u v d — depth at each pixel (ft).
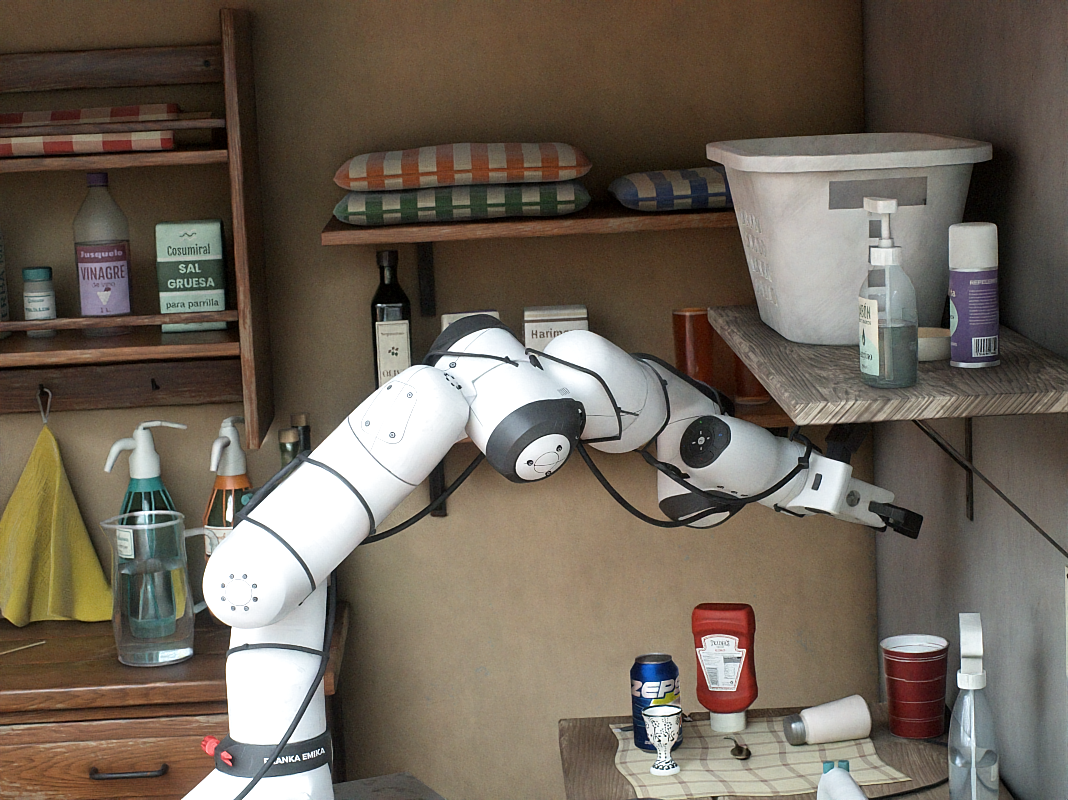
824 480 9.853
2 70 12.425
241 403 12.765
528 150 11.849
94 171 12.565
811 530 12.953
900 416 7.837
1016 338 9.128
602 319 12.754
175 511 12.524
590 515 12.907
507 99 12.572
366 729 13.043
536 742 13.081
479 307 12.727
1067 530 8.675
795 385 8.214
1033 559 9.238
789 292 9.189
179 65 12.447
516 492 12.877
